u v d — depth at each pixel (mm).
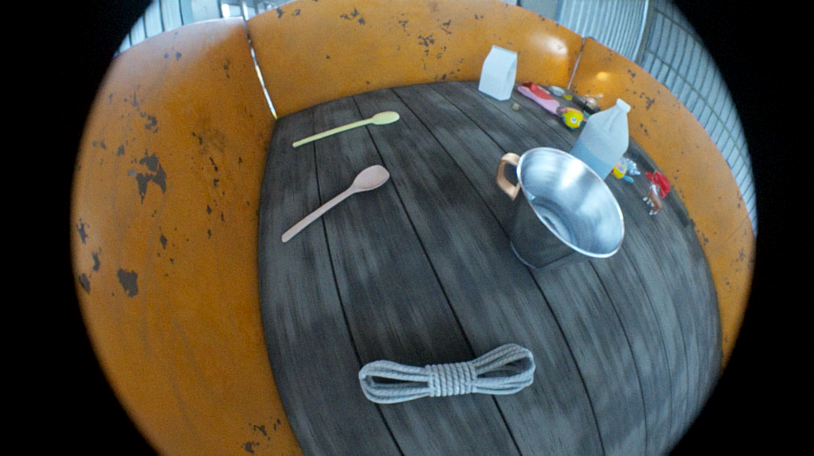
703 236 360
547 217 422
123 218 64
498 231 439
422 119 680
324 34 540
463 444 214
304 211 464
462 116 702
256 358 251
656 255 386
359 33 591
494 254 410
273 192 500
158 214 130
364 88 818
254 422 149
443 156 568
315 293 362
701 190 346
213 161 283
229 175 344
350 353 307
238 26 299
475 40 747
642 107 625
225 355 183
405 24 612
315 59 615
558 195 391
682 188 508
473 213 464
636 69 514
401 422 242
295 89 683
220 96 296
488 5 576
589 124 426
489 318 341
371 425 237
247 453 90
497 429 225
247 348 242
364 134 629
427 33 673
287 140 635
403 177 521
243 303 288
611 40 1279
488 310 349
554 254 273
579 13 1011
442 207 472
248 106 463
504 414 241
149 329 70
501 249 416
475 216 460
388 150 581
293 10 397
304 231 435
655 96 483
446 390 232
